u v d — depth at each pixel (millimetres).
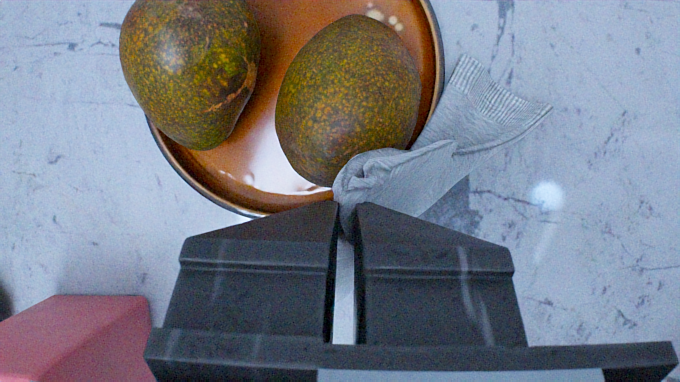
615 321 301
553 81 287
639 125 286
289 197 298
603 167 290
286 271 81
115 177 310
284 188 298
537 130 291
